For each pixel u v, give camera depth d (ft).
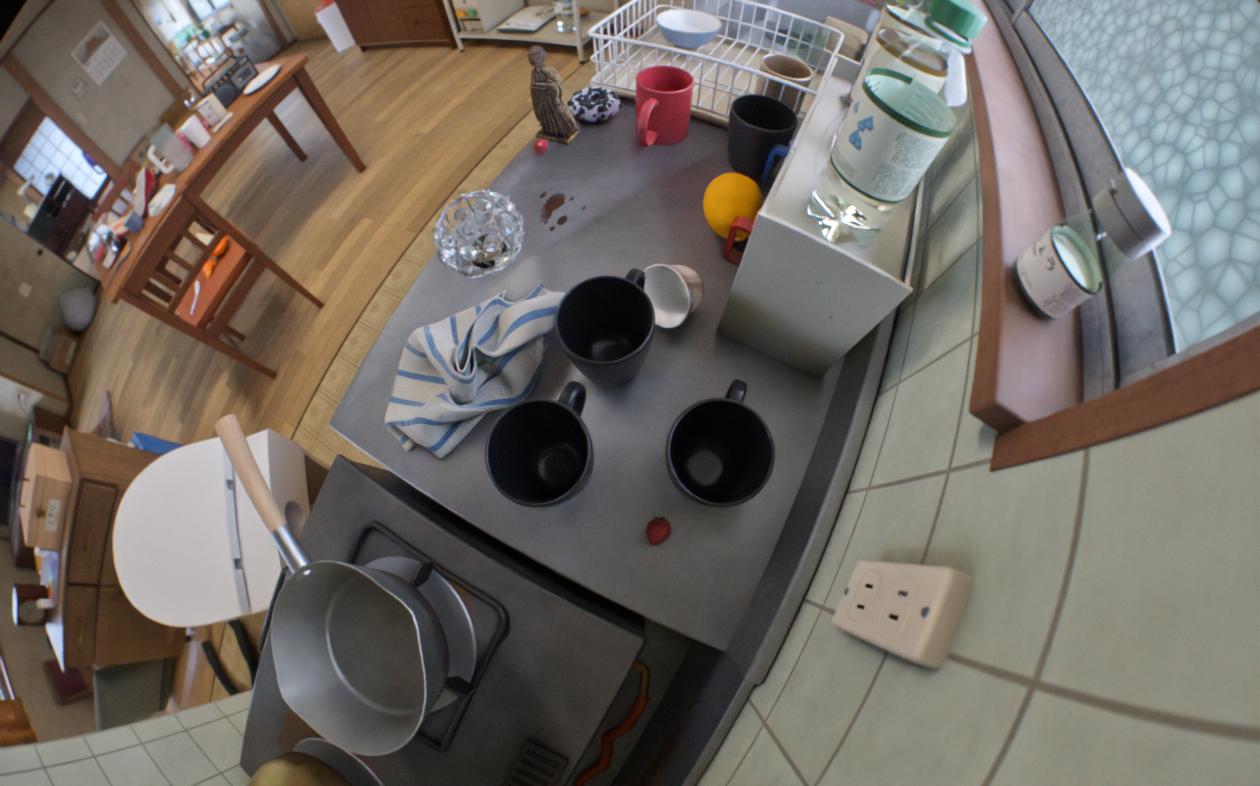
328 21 5.585
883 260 0.989
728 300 1.300
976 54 0.834
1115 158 0.468
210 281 3.089
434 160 5.124
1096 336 0.498
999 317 0.551
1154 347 0.366
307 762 0.928
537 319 1.390
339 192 5.056
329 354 4.349
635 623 1.462
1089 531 0.309
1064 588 0.314
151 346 4.488
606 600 1.630
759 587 1.273
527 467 1.348
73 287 4.172
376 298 4.529
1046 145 0.709
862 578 0.719
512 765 1.129
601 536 1.350
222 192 5.379
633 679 1.752
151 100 4.017
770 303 1.205
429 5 4.948
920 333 1.032
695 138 1.797
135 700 2.086
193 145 2.681
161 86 4.051
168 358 4.408
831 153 0.806
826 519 1.091
